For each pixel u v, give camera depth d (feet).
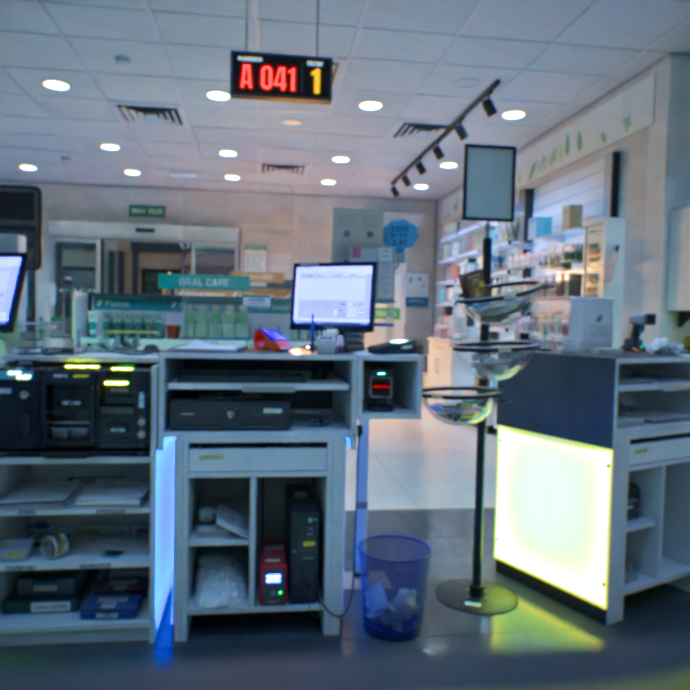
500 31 12.921
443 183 27.560
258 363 9.066
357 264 8.051
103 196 29.458
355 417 7.412
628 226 15.239
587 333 9.307
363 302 7.993
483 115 18.262
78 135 21.234
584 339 9.297
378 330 29.246
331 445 7.391
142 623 7.205
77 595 7.523
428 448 18.370
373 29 12.952
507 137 20.411
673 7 11.791
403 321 29.377
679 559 9.021
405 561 7.232
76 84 16.458
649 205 14.435
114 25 13.018
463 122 19.008
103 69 15.398
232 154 23.234
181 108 18.132
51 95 17.338
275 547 7.904
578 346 8.668
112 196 29.509
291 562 7.400
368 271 7.985
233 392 8.035
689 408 9.167
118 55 14.540
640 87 14.811
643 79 14.733
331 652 7.108
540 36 13.110
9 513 7.003
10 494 7.394
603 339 9.457
